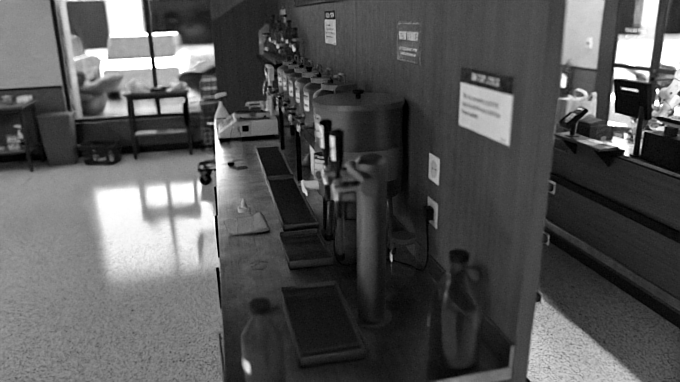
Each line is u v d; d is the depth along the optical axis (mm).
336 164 1231
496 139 1228
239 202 2402
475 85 1305
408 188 1860
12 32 6425
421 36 1621
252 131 3648
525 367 1253
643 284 3125
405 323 1432
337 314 1446
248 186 2627
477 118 1310
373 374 1229
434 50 1535
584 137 3524
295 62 2863
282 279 1688
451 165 1492
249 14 4901
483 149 1300
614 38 7217
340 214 1275
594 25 7302
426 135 1654
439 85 1523
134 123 6981
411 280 1664
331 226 1966
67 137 6558
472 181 1373
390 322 1438
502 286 1265
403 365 1259
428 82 1600
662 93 3634
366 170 1300
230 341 1366
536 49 1045
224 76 5020
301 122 1971
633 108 3181
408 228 1897
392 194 1761
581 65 7656
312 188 1803
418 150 1733
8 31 6412
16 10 6363
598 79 7353
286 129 3944
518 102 1127
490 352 1298
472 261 1413
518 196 1161
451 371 1232
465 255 1189
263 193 2518
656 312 3101
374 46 2103
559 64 1034
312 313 1455
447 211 1547
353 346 1303
